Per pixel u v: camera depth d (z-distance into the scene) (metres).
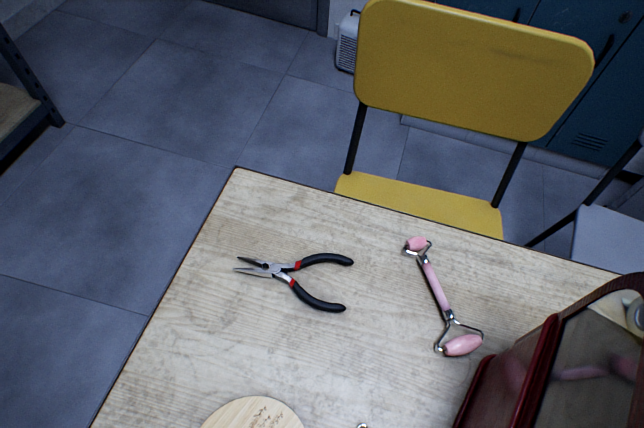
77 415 0.960
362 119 0.773
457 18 0.581
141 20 1.767
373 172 1.496
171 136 1.448
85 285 1.124
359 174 0.867
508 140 1.593
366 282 0.422
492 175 1.574
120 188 1.305
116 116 1.460
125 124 1.447
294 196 0.467
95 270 1.151
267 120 1.557
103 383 1.004
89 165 1.335
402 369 0.380
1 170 1.278
